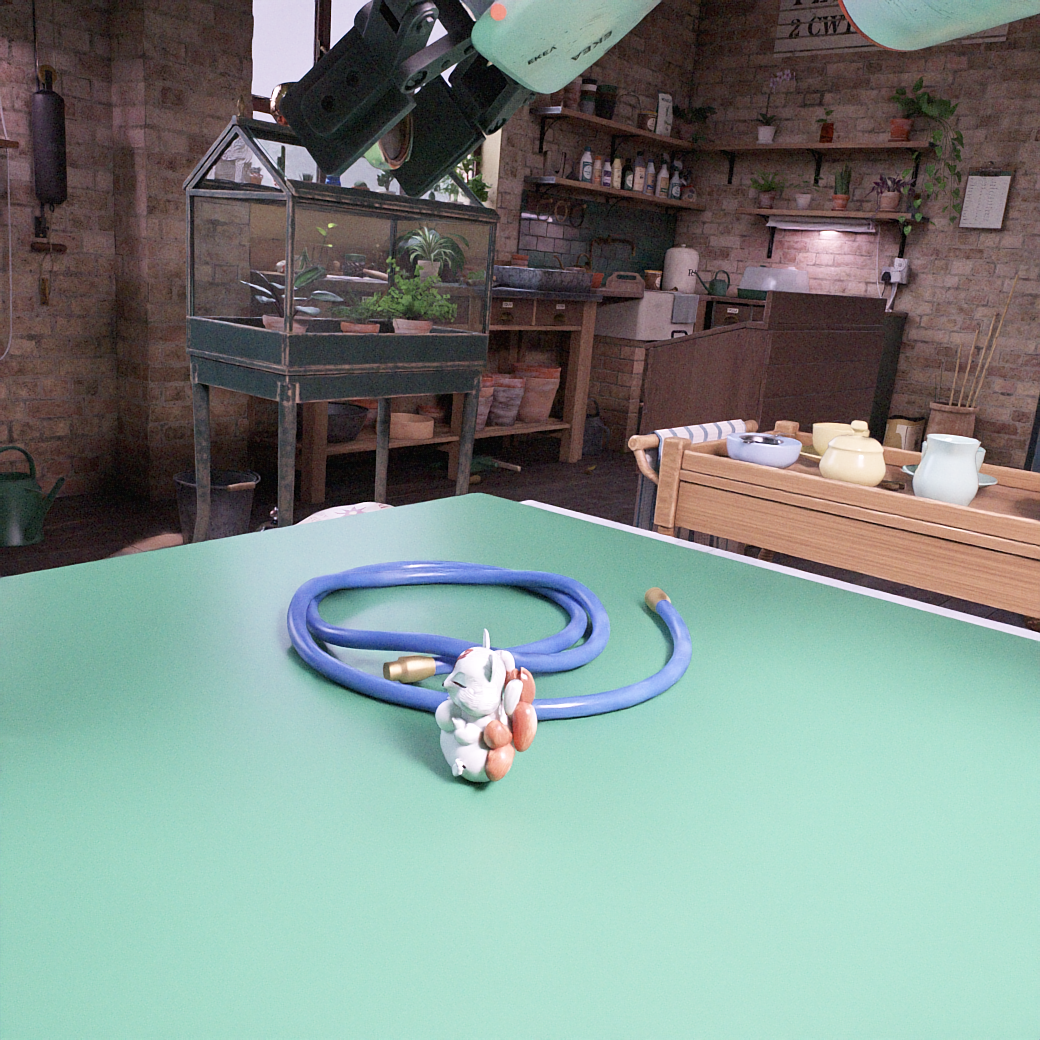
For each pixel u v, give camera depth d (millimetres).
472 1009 361
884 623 819
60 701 567
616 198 6148
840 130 5927
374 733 559
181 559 831
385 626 720
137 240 3714
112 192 3772
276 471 4618
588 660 675
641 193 5963
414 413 5222
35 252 3606
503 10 323
